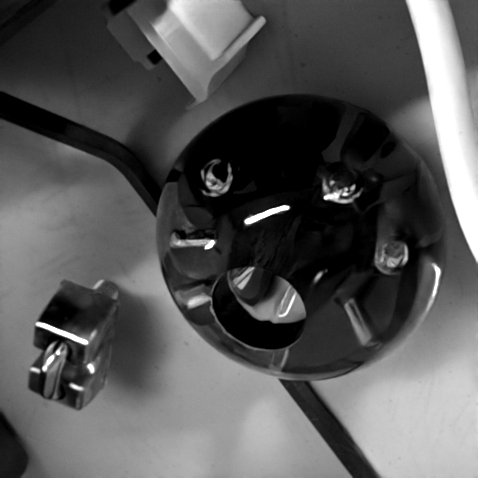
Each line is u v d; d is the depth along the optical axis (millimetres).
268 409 361
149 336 362
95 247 350
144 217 338
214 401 367
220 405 367
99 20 308
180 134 319
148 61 285
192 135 318
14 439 402
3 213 355
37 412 397
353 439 356
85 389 339
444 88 223
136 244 344
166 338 360
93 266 354
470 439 341
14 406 399
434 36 224
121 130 324
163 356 364
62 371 340
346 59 291
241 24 286
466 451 344
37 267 362
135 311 358
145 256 345
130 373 373
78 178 338
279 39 294
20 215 353
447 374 332
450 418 340
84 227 347
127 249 346
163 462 389
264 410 362
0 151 342
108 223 343
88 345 327
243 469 379
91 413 388
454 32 225
